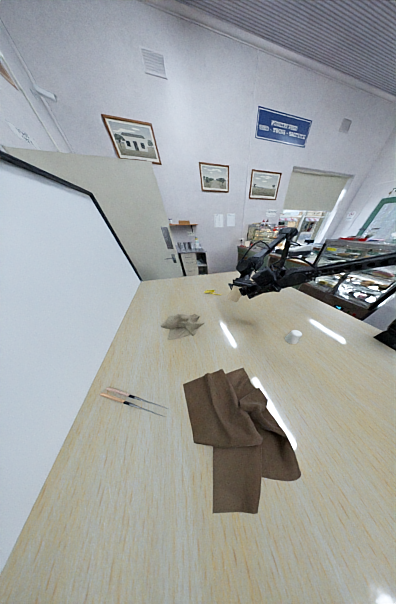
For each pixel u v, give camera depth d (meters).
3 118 0.968
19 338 0.299
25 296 0.333
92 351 0.485
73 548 0.216
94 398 0.406
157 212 1.369
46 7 1.211
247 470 0.281
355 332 0.651
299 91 1.993
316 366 0.494
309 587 0.192
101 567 0.204
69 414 0.353
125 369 0.488
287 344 0.587
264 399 0.397
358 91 2.179
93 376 0.459
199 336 0.633
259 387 0.423
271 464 0.291
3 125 0.954
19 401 0.271
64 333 0.403
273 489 0.264
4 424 0.244
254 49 1.654
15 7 1.178
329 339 0.612
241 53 1.646
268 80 1.843
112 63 1.461
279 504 0.249
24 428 0.267
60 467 0.290
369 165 3.058
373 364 0.500
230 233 3.184
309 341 0.602
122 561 0.208
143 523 0.234
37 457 0.273
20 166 0.413
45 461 0.283
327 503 0.250
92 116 1.639
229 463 0.290
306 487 0.265
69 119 1.608
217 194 2.572
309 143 2.455
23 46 1.286
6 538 0.214
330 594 0.188
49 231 0.455
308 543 0.219
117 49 1.420
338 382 0.443
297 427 0.345
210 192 2.517
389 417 0.362
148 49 1.462
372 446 0.314
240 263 0.622
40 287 0.374
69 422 0.347
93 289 0.587
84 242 0.621
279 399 0.401
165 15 1.377
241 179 2.522
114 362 0.514
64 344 0.393
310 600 0.185
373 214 3.285
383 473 0.280
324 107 2.189
